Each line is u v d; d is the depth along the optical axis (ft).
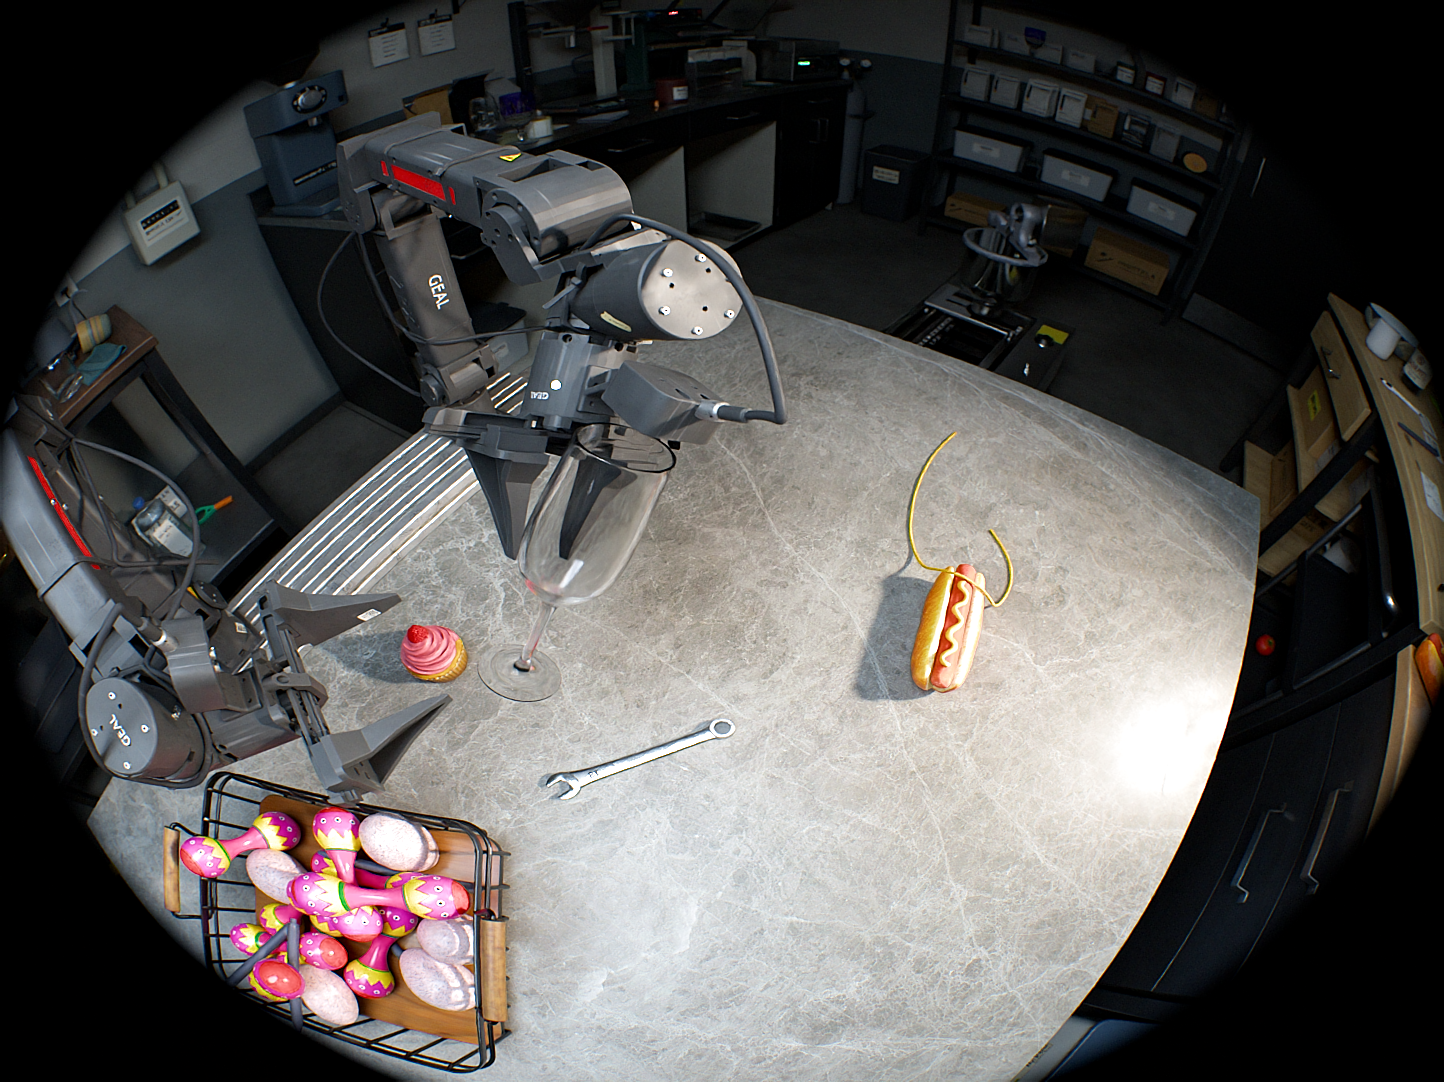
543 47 4.700
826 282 7.447
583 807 1.693
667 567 2.197
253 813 1.569
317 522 2.166
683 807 1.700
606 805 1.700
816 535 2.275
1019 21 4.861
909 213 8.766
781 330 3.021
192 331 4.028
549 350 1.117
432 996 1.055
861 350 2.928
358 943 1.262
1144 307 7.647
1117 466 2.497
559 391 1.120
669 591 2.141
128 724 0.682
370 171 1.200
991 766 1.749
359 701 1.870
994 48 4.922
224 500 4.349
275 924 1.143
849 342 2.966
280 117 2.590
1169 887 2.135
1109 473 2.470
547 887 1.529
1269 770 2.057
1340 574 3.220
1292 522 3.515
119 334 2.624
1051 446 2.558
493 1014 0.932
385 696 1.887
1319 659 2.851
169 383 2.848
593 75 5.565
